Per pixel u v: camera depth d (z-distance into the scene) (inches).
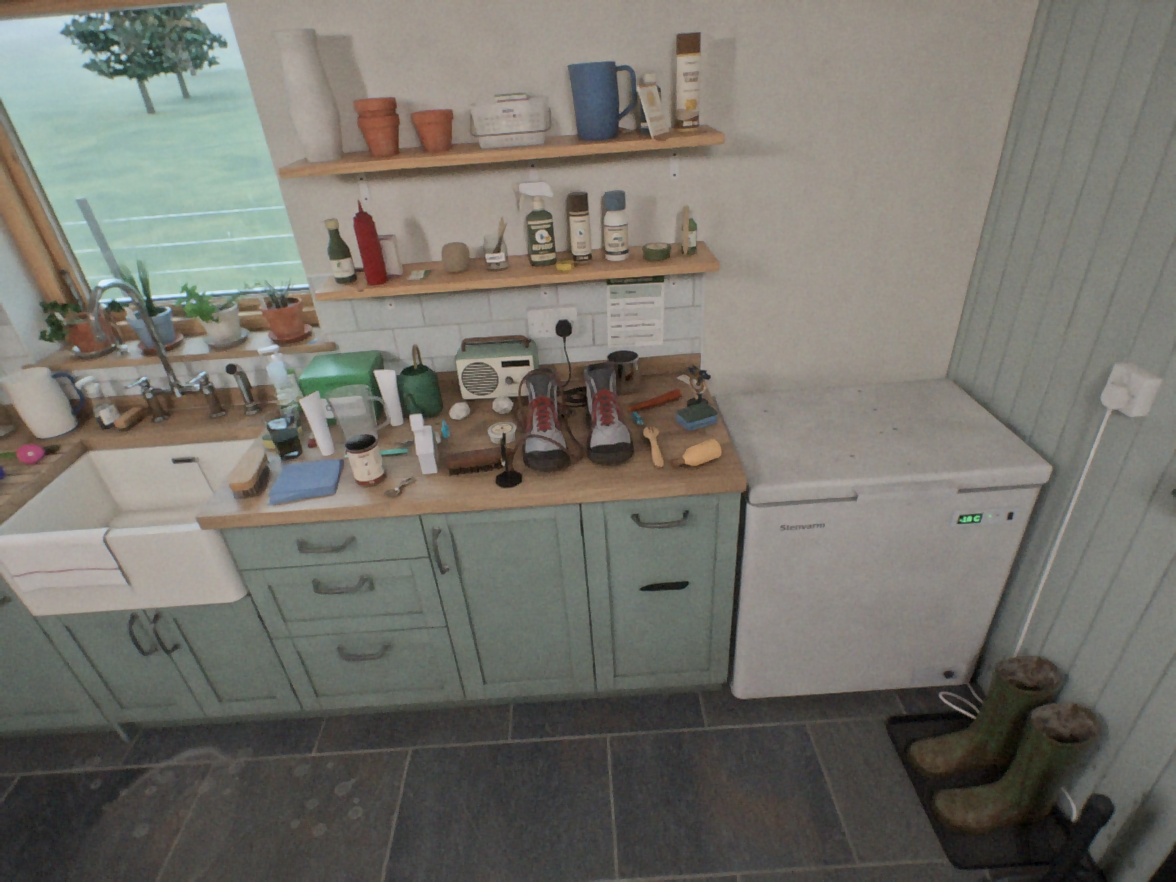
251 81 63.79
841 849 65.51
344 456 68.35
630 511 64.29
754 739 76.34
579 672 76.02
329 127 60.95
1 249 75.15
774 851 65.77
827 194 70.77
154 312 78.19
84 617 69.37
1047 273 63.62
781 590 69.79
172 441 76.84
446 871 66.29
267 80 63.78
